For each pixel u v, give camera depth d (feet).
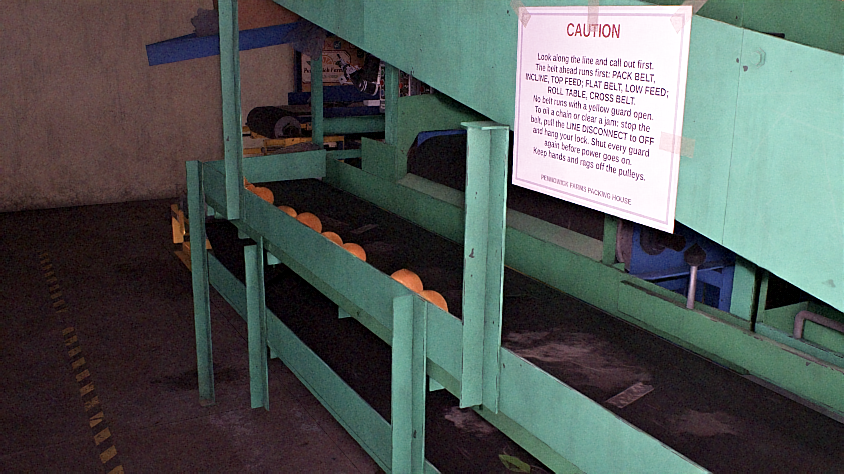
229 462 8.253
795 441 3.681
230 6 7.176
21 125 18.358
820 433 3.754
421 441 4.769
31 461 8.188
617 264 5.401
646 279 5.435
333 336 6.898
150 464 8.186
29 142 18.514
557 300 5.531
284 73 20.894
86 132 19.032
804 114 2.355
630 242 5.567
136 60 19.184
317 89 13.558
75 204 19.276
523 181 3.622
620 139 3.046
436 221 7.303
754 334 4.284
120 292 13.290
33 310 12.416
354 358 6.457
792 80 2.378
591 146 3.195
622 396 4.122
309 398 9.680
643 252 5.526
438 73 4.184
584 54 3.172
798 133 2.380
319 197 8.605
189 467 8.146
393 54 4.601
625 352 4.673
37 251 15.527
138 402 9.506
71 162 19.027
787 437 3.717
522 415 3.835
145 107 19.518
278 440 8.704
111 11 18.692
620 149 3.052
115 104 19.189
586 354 4.640
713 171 2.678
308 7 5.651
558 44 3.305
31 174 18.684
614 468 3.283
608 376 4.354
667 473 3.016
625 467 3.222
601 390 4.188
